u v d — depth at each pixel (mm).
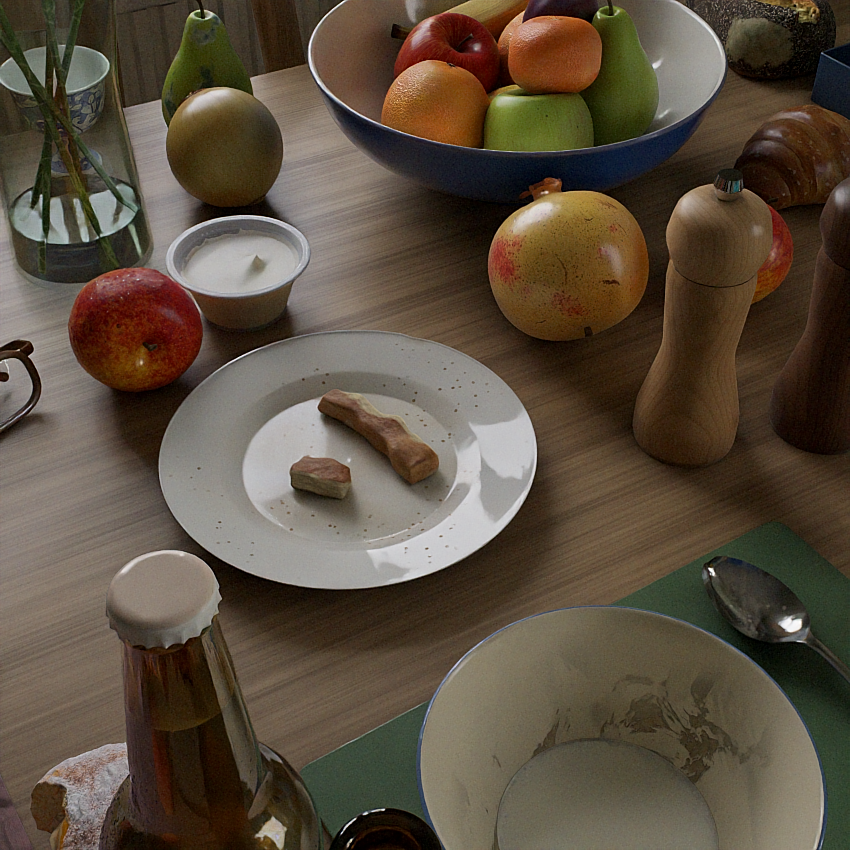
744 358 790
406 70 872
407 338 771
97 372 729
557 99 840
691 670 541
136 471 711
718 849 517
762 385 771
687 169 956
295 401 745
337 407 723
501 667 538
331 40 927
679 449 707
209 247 821
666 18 955
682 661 543
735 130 1000
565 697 554
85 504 692
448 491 692
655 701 551
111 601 316
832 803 555
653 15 964
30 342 743
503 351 793
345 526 672
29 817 553
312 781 561
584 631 548
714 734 538
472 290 841
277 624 632
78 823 497
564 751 552
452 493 689
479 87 871
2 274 850
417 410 741
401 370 756
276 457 711
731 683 531
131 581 320
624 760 549
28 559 662
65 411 748
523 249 739
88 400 756
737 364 785
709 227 623
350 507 682
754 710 523
